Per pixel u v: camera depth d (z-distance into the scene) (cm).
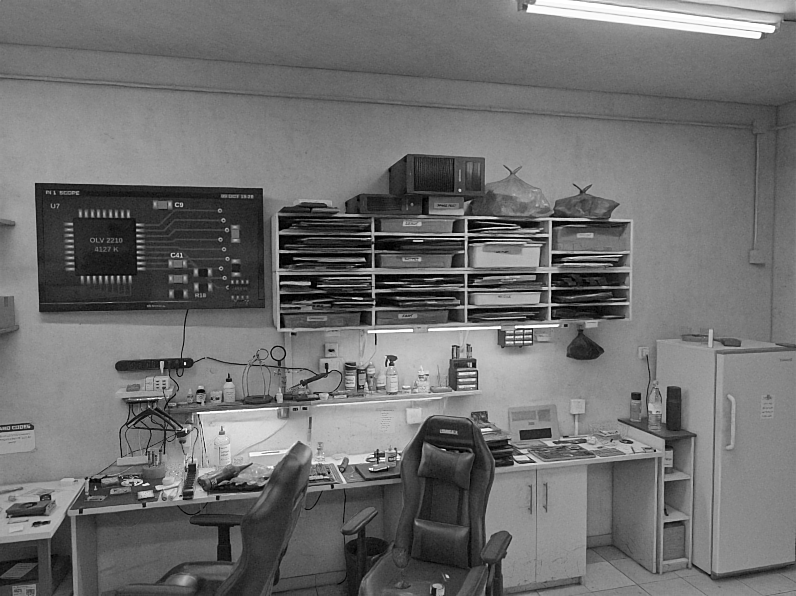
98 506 282.0
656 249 407.1
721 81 370.0
